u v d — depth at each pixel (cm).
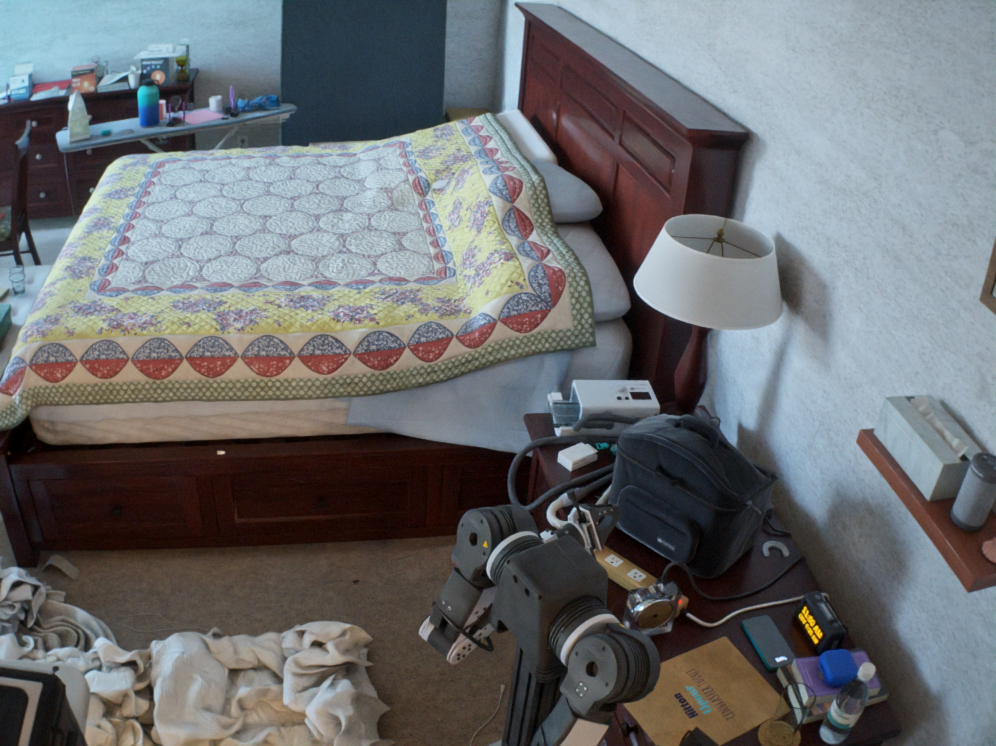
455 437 291.4
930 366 174.4
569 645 123.2
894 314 186.7
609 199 323.6
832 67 201.0
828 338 215.1
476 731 248.2
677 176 260.1
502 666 270.4
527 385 289.9
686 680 177.6
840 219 205.8
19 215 438.2
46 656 233.9
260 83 548.3
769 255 220.2
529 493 266.9
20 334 266.3
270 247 320.2
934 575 172.6
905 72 171.7
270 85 550.3
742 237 241.1
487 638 156.2
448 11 545.2
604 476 234.9
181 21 515.7
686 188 254.6
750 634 188.0
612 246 327.1
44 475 268.1
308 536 299.0
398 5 508.9
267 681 242.4
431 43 521.8
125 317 271.1
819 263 217.1
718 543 198.1
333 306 285.1
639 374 306.3
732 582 203.3
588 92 339.2
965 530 147.9
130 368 262.6
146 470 274.1
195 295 286.6
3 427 258.7
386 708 240.4
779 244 236.7
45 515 276.4
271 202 358.0
